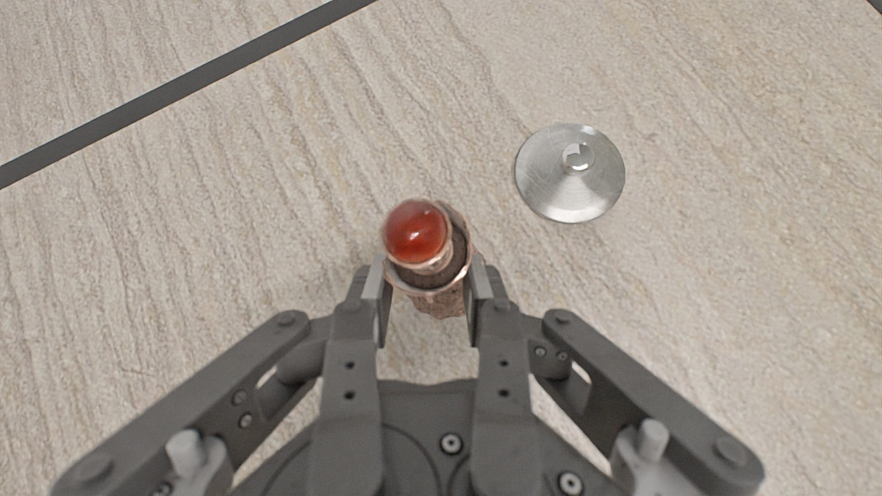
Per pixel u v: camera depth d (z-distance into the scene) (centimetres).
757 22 24.0
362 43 26.1
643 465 7.6
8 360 22.8
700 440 7.3
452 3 26.3
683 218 21.5
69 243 24.4
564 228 21.9
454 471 6.7
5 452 21.6
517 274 21.5
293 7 27.3
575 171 20.1
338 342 9.0
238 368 8.8
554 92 24.0
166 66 27.0
